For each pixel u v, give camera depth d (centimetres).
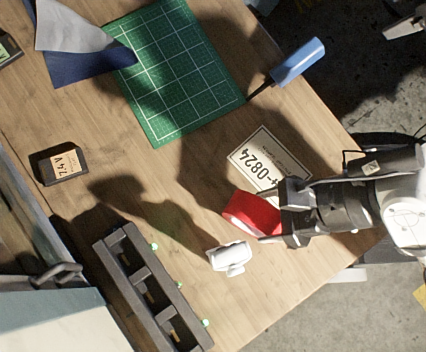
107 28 94.6
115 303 82.5
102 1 96.4
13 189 85.6
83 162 86.4
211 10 96.8
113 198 86.9
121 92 91.9
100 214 86.1
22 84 91.5
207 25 95.9
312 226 67.4
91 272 83.7
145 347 81.0
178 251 85.0
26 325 41.1
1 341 36.0
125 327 85.9
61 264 55.5
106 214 86.1
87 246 84.7
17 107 90.4
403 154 56.6
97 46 92.6
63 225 85.4
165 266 84.3
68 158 86.5
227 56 94.5
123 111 90.9
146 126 90.1
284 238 70.5
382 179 60.8
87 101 91.2
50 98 91.0
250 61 94.4
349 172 61.4
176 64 93.3
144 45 94.0
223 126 90.9
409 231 58.2
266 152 89.9
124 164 88.5
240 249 67.7
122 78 92.2
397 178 59.0
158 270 78.7
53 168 86.0
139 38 94.4
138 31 94.7
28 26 94.5
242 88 93.0
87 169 86.3
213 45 94.9
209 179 88.4
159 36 94.6
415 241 58.9
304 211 68.9
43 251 83.2
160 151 89.3
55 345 46.4
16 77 91.8
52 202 86.3
